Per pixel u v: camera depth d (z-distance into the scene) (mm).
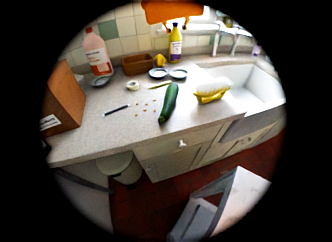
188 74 572
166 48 695
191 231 609
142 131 346
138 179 1044
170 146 470
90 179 768
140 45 632
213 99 419
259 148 1215
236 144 797
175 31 542
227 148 825
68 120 329
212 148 670
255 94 833
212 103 421
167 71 601
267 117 538
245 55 801
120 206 911
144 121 373
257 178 274
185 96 453
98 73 563
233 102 422
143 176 1086
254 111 441
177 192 983
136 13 497
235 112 387
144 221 836
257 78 776
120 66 676
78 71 618
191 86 499
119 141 326
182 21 711
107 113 395
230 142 701
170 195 969
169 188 1008
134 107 420
